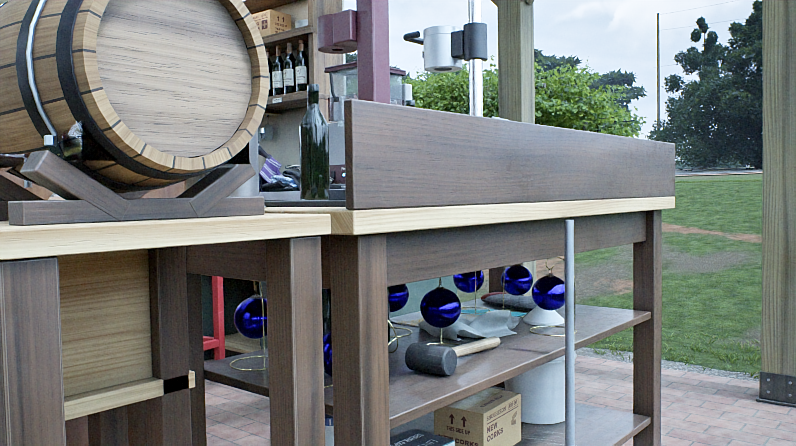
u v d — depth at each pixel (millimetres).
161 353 1197
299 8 3916
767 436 2370
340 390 1130
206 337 3236
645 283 2145
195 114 853
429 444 1683
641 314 2090
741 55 39766
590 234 1816
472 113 1573
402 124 1122
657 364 2159
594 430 2038
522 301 2213
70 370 1100
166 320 1203
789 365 2690
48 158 764
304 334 975
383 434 1141
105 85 763
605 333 1865
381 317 1133
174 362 1216
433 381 1390
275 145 4104
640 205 1947
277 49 3765
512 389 2140
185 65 841
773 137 2695
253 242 1297
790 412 2616
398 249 1203
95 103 738
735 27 41560
